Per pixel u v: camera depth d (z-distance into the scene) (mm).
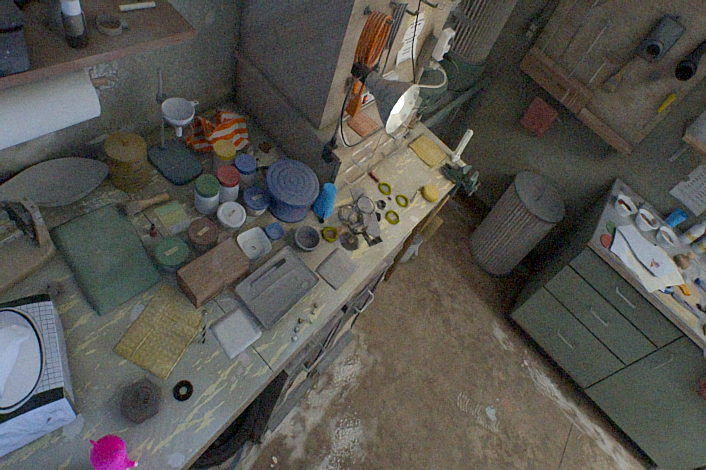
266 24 1314
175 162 1331
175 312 1084
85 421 892
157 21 906
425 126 2129
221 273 1123
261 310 1170
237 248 1183
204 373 1029
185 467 968
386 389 2171
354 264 1371
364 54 1165
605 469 2372
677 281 2063
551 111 2494
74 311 1002
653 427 2305
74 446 863
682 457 2271
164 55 1232
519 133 2771
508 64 2628
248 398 1042
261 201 1322
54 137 1116
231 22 1359
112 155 1133
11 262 992
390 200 1603
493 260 2858
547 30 2394
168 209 1241
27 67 709
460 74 2430
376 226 1500
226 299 1153
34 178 1107
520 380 2504
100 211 1154
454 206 3179
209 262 1129
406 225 1559
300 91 1346
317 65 1252
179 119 1231
